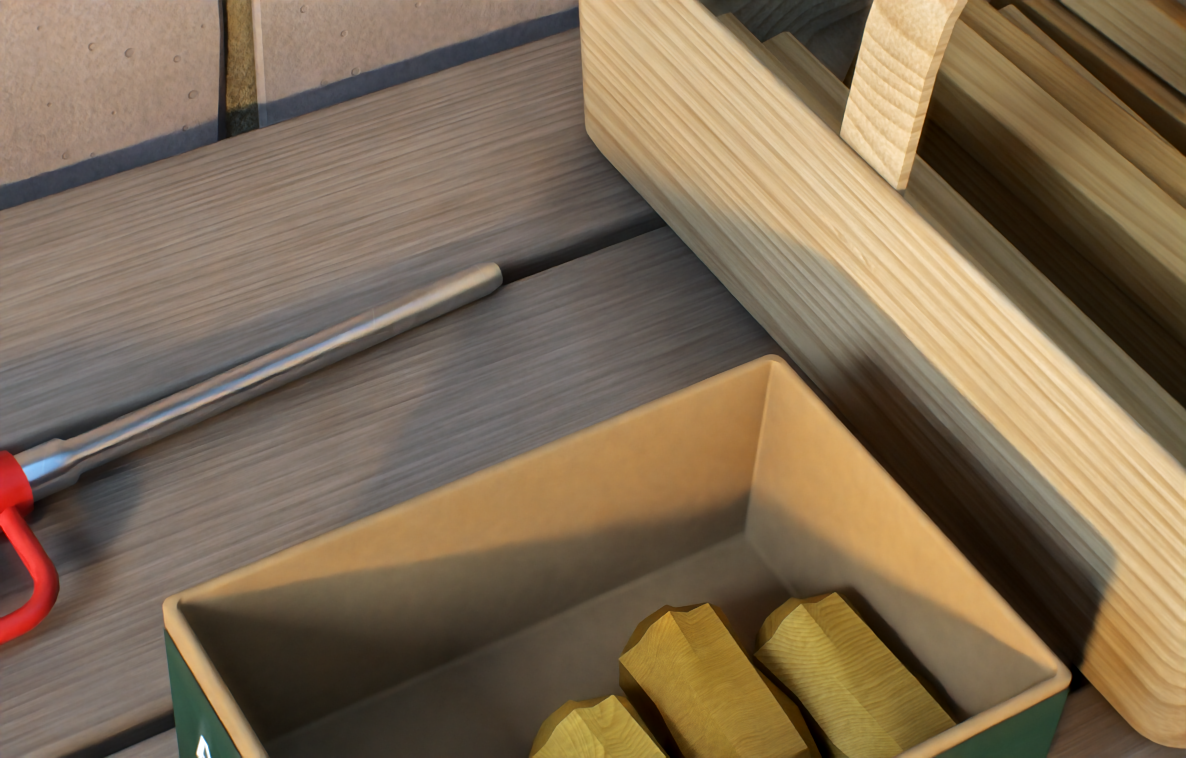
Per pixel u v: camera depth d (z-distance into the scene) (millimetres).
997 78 615
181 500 541
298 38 653
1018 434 496
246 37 646
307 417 563
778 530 524
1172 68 647
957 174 628
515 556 493
